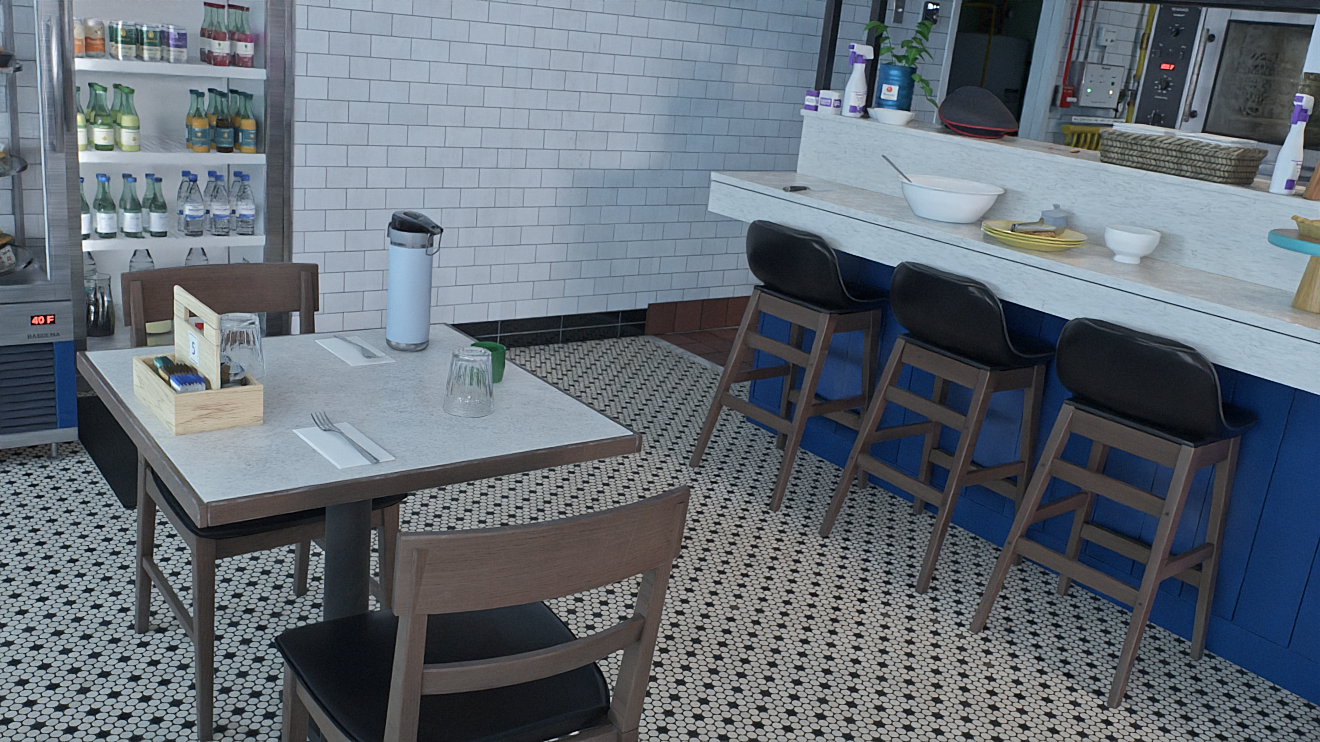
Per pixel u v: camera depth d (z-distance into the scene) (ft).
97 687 7.606
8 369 10.313
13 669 7.700
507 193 15.241
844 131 12.736
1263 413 9.130
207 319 5.549
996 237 9.898
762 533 11.005
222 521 4.885
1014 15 28.657
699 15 16.252
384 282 14.556
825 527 11.056
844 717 8.173
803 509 11.661
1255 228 9.305
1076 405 9.168
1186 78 16.068
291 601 8.909
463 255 15.118
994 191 11.056
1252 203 9.305
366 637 5.745
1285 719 8.760
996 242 9.984
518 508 10.975
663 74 16.179
